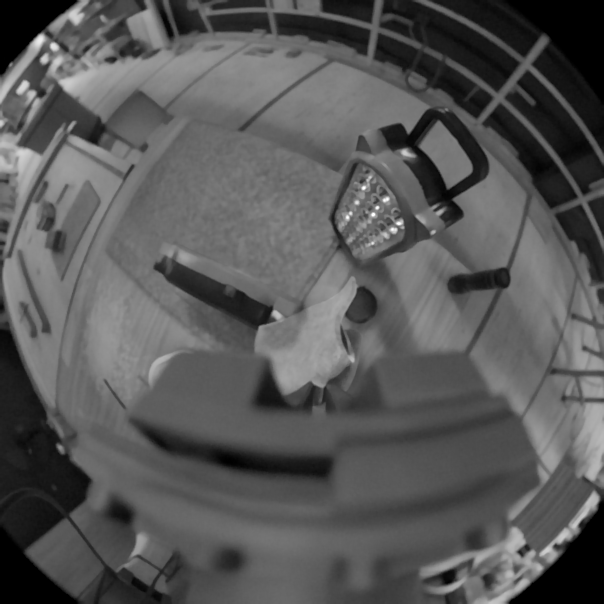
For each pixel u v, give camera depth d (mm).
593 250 607
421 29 493
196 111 1124
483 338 938
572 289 811
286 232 321
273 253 323
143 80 1224
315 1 516
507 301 917
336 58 1018
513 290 911
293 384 167
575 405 752
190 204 338
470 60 495
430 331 302
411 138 112
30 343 424
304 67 1045
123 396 359
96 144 1254
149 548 133
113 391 362
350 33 820
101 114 1282
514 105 538
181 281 246
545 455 790
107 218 367
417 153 117
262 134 1069
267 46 1079
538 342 874
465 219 951
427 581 851
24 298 431
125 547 588
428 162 116
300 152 1046
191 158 340
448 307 298
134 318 354
